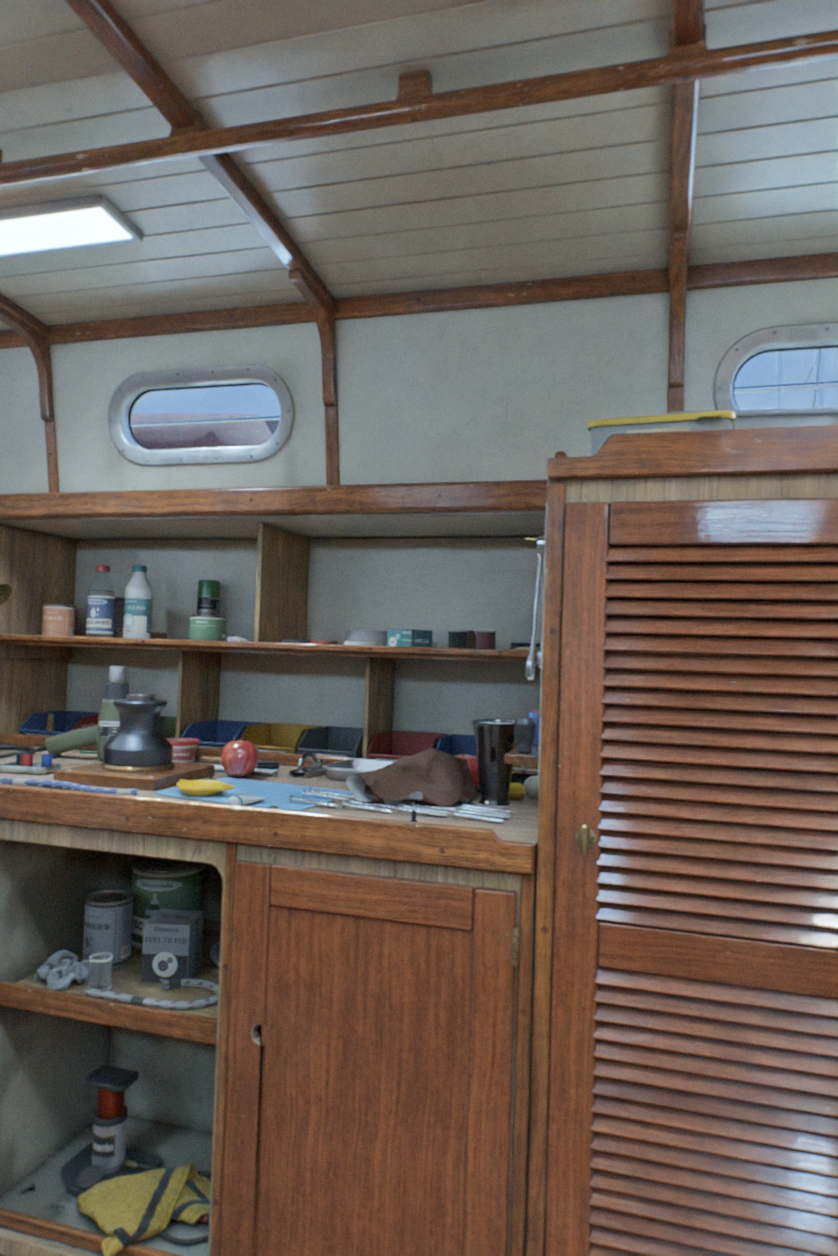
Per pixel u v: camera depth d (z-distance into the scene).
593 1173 1.159
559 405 1.654
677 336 1.561
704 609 1.145
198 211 1.477
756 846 1.121
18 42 1.110
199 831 1.339
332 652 1.867
